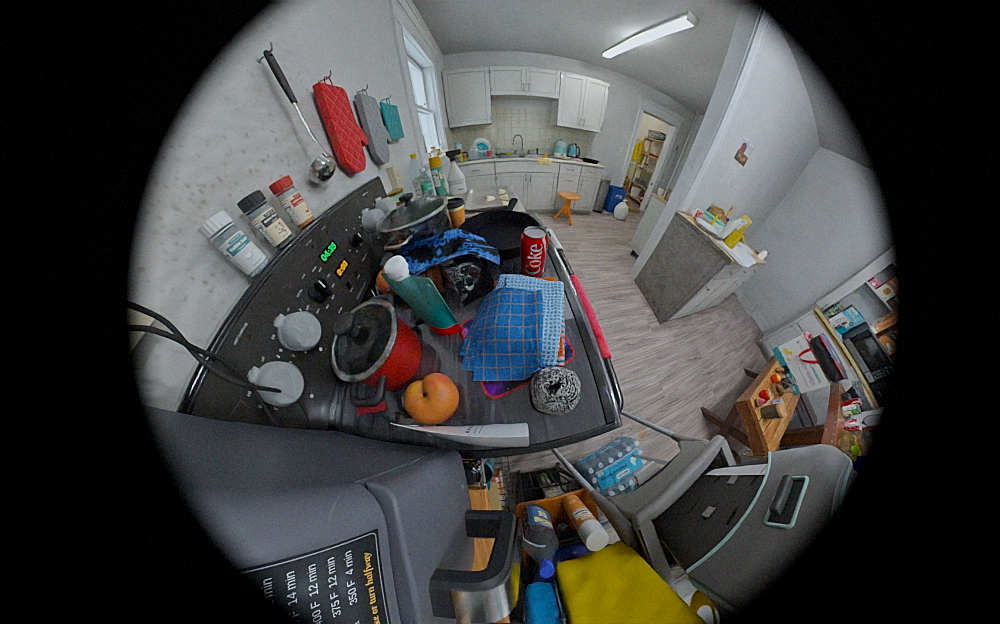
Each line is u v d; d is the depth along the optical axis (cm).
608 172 242.7
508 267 46.0
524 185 211.5
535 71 99.7
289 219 17.7
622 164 226.9
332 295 26.9
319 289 22.2
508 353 29.3
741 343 108.6
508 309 32.6
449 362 30.8
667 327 131.8
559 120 152.9
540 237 34.1
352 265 33.9
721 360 102.3
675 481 19.6
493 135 186.5
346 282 31.4
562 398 21.8
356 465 7.4
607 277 171.0
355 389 19.4
